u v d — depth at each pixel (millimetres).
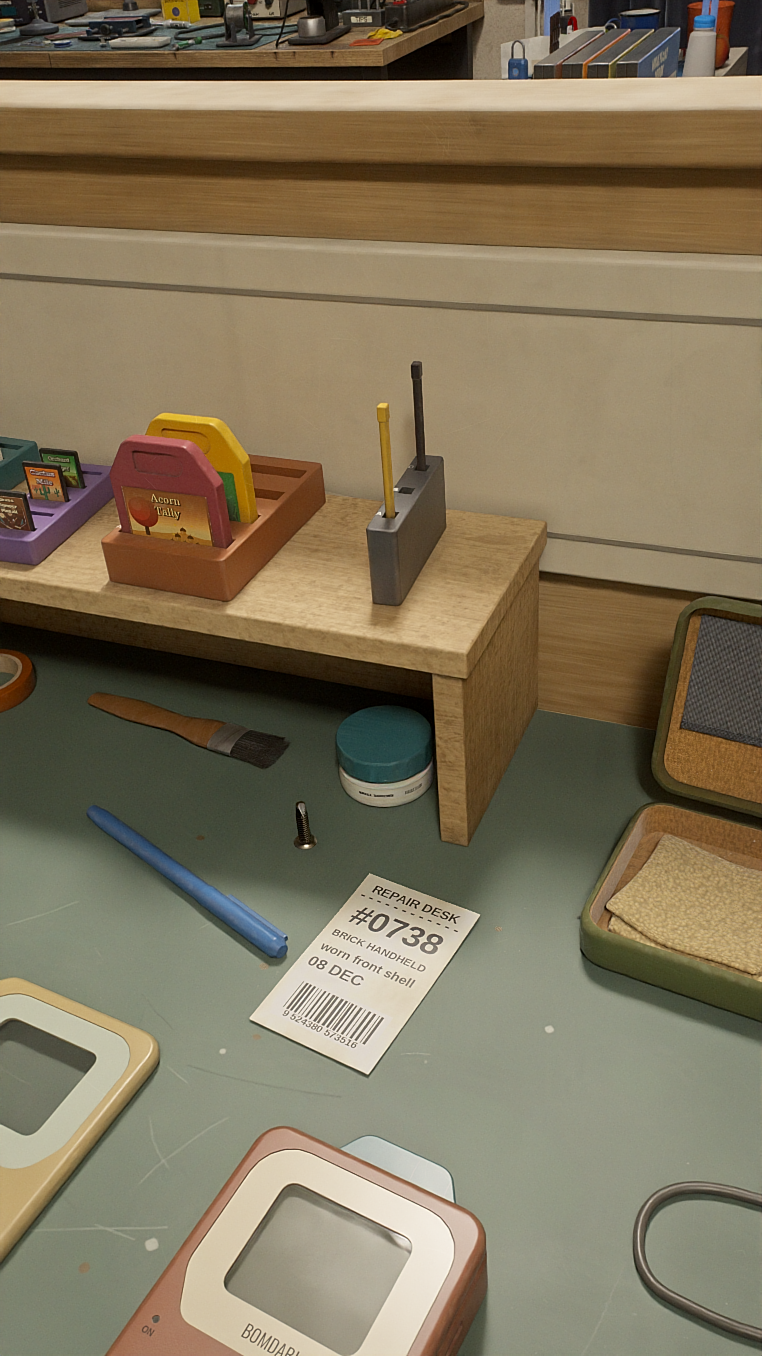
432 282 568
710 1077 471
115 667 735
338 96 558
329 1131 463
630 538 602
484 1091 473
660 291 530
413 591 559
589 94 519
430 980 518
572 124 507
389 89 563
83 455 708
